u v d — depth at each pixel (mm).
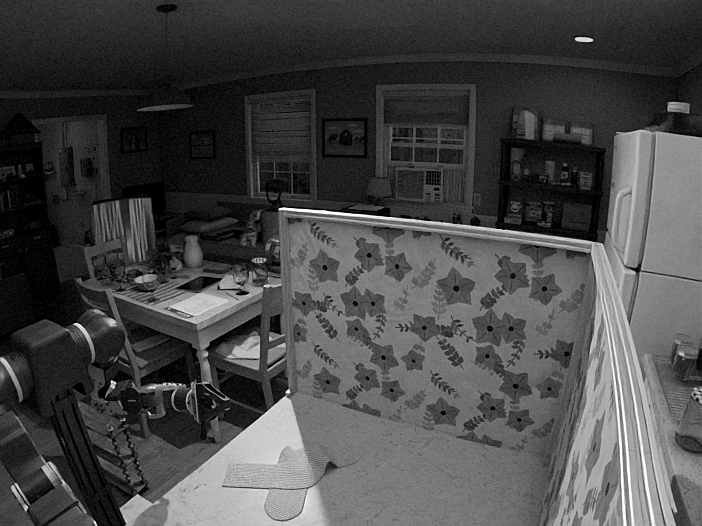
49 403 706
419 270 1037
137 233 3164
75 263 5554
